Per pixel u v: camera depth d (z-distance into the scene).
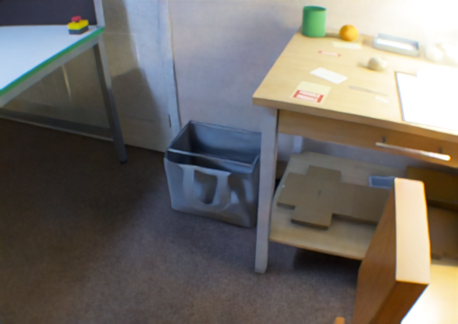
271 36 1.579
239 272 1.568
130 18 1.750
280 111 1.043
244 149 1.818
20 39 1.644
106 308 1.415
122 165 2.161
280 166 1.988
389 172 1.686
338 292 1.460
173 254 1.651
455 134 0.860
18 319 1.333
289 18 1.500
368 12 1.366
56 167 2.156
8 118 2.620
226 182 1.582
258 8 1.517
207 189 1.714
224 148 1.849
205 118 1.979
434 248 1.271
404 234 0.711
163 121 2.095
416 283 0.618
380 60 1.121
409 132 0.909
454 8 1.216
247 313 1.403
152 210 1.872
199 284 1.521
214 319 1.384
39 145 2.343
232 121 1.933
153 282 1.528
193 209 1.794
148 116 2.124
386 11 1.336
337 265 1.573
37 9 1.738
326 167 1.729
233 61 1.718
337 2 1.387
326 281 1.509
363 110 0.946
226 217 1.776
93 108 2.238
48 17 1.749
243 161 1.877
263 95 1.012
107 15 1.778
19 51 1.500
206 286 1.512
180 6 1.625
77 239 1.713
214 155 1.920
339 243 1.371
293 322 1.360
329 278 1.521
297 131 1.065
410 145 0.962
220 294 1.479
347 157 1.829
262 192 1.258
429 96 1.006
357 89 1.034
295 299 1.447
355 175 1.678
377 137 0.986
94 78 2.076
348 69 1.146
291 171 1.713
